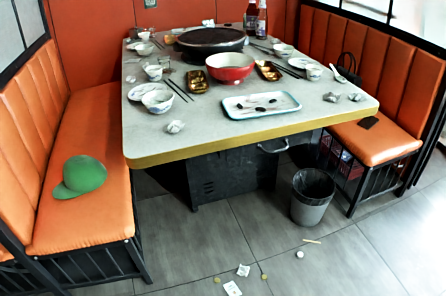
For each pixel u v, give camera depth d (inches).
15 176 33.43
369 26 57.02
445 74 40.69
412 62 47.16
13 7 39.52
